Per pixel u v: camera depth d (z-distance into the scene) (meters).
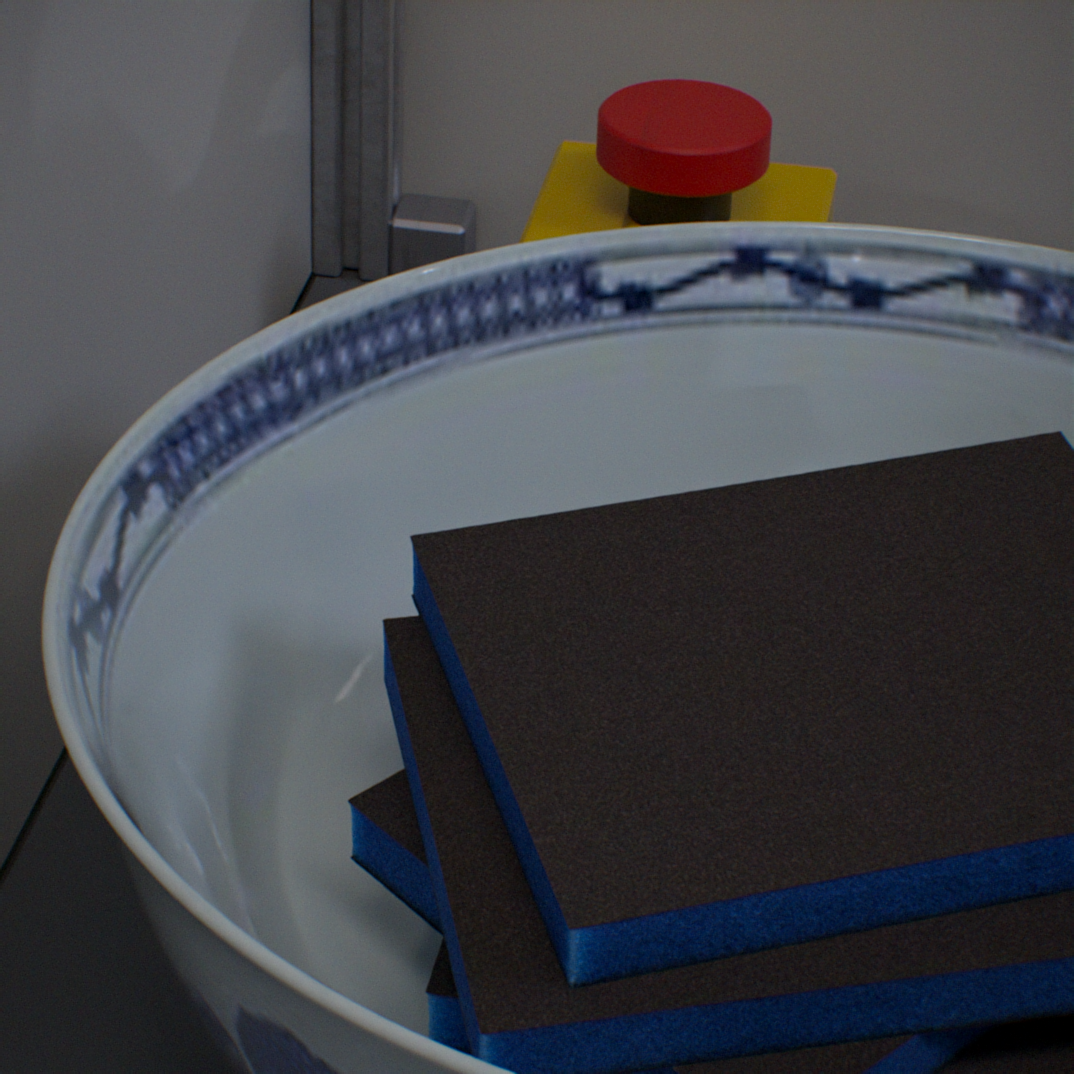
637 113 0.714
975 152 0.783
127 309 0.640
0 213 0.550
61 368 0.599
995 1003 0.478
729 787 0.484
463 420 0.590
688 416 0.608
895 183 0.791
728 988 0.468
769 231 0.603
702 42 0.781
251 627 0.555
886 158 0.788
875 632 0.515
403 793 0.520
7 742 0.593
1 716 0.587
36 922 0.587
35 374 0.583
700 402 0.608
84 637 0.490
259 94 0.732
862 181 0.792
